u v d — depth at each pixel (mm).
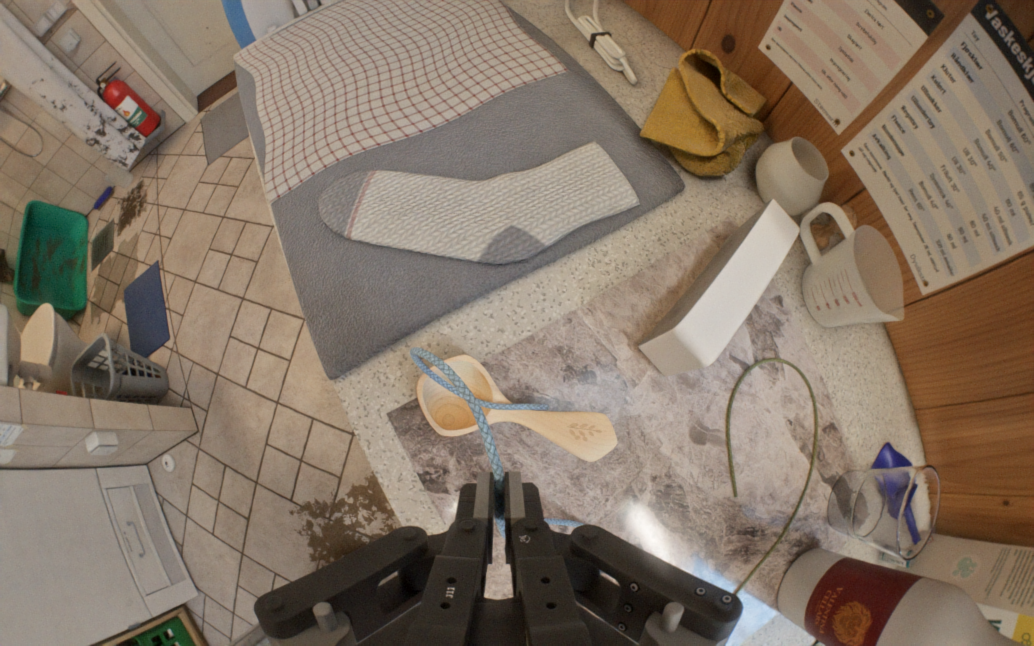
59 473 722
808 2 165
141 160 1618
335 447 1163
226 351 1273
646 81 340
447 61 352
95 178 1456
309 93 360
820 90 216
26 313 1092
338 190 312
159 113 1459
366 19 389
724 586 224
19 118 767
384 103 344
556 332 286
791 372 259
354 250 307
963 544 112
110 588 677
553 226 289
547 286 296
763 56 256
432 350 292
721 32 284
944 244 150
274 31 423
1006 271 84
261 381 1235
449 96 338
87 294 1440
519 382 280
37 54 586
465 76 344
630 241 299
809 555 207
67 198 1387
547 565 86
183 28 1242
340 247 309
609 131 316
